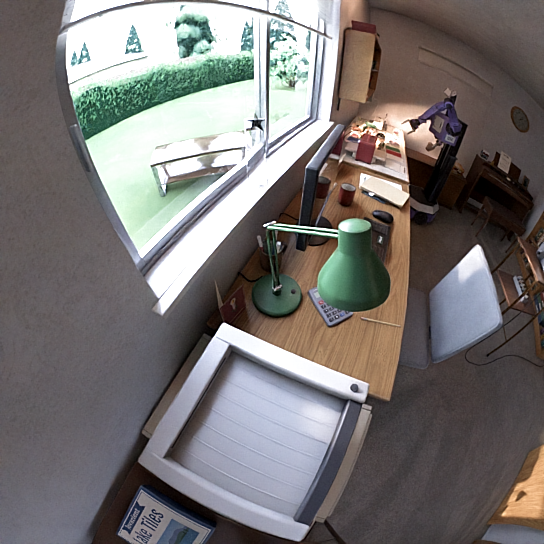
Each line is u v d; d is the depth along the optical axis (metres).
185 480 0.304
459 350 0.716
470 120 1.762
